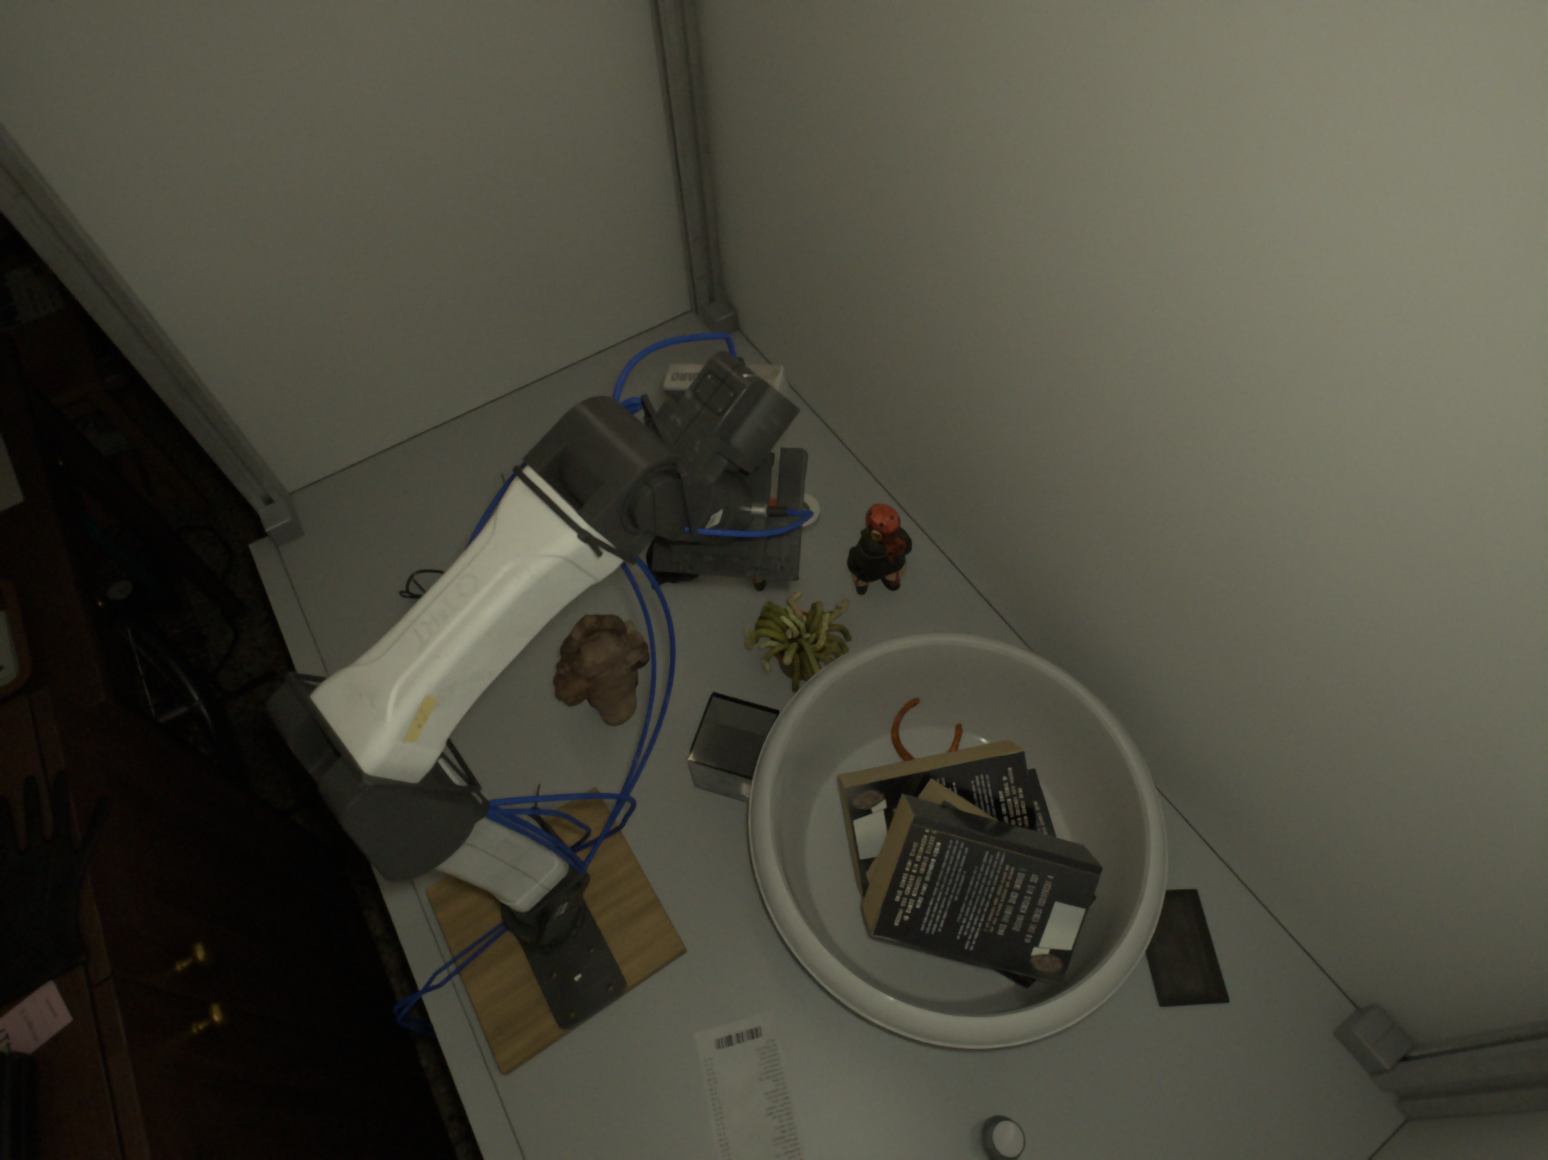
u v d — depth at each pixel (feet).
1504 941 2.150
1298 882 2.720
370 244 3.405
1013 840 2.428
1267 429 2.034
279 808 6.146
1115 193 2.087
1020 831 2.517
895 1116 2.631
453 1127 5.096
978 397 2.970
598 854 3.014
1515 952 2.138
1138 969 2.836
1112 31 1.893
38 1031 2.731
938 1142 2.594
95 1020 2.753
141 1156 2.555
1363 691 2.154
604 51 3.399
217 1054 3.144
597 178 3.755
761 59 3.125
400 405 3.982
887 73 2.583
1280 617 2.272
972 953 2.439
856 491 3.912
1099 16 1.903
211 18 2.672
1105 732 2.799
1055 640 3.282
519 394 4.276
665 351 4.415
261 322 3.376
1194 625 2.574
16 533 4.192
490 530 1.672
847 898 2.965
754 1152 2.588
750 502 2.162
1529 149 1.379
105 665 4.189
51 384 6.315
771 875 2.562
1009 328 2.660
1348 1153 2.562
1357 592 2.033
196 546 7.386
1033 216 2.353
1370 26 1.482
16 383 4.739
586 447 1.667
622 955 2.836
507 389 4.261
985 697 3.147
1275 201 1.762
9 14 2.432
